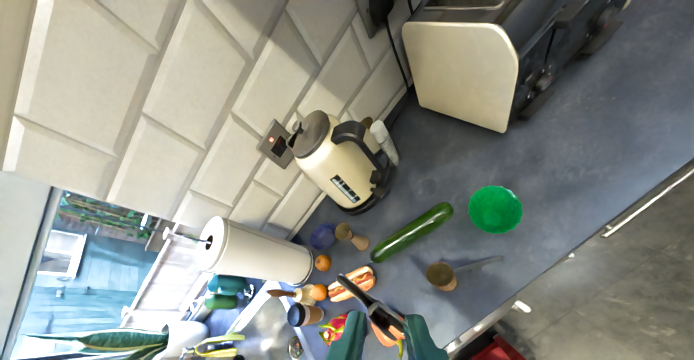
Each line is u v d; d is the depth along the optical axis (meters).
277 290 0.524
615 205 0.310
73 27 0.266
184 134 0.396
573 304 0.925
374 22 0.423
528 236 0.362
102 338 0.611
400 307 0.466
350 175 0.458
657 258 0.820
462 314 0.394
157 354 0.796
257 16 0.343
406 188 0.520
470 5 0.303
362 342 0.101
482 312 0.377
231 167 0.479
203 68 0.350
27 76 0.273
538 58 0.311
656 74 0.314
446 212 0.399
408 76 0.562
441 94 0.446
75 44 0.274
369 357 0.484
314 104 0.482
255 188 0.545
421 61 0.414
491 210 0.403
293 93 0.445
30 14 0.250
